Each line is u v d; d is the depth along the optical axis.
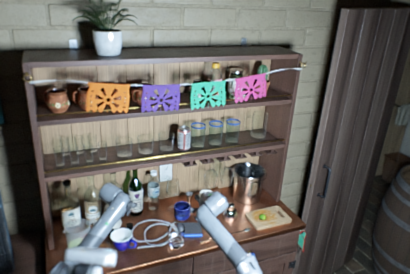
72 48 1.635
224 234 1.278
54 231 1.825
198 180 2.195
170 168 2.073
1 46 1.537
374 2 2.220
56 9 1.564
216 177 2.239
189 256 1.742
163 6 1.739
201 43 1.883
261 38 2.010
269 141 1.992
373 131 2.483
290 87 1.931
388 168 4.282
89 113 1.581
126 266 1.636
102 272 1.596
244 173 2.234
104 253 0.919
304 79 2.237
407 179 2.728
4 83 1.596
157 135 1.969
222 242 1.268
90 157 1.761
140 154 1.819
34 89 1.613
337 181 2.382
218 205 1.344
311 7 2.060
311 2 2.048
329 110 2.002
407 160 4.206
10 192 1.791
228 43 1.943
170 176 2.094
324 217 2.442
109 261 0.909
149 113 1.641
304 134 2.414
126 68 1.763
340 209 2.573
